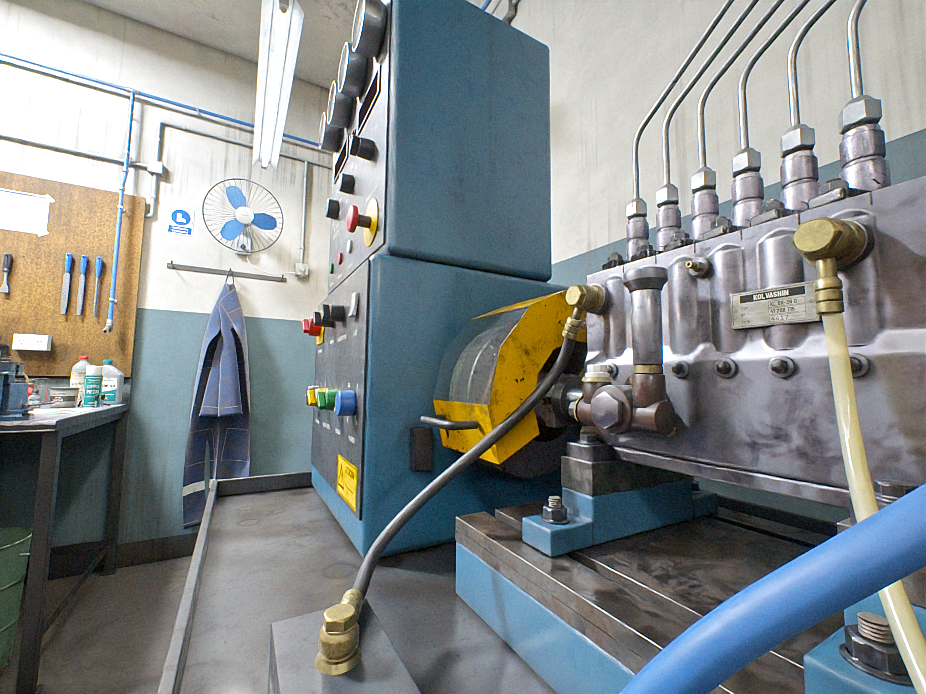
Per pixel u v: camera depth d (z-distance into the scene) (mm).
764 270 279
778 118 787
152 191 2338
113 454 2182
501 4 1651
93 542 2082
